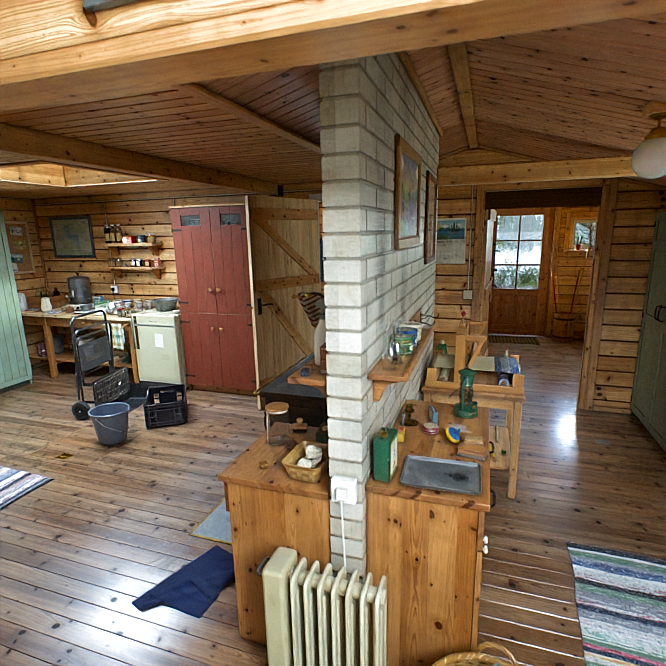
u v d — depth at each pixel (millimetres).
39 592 2143
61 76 693
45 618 1996
